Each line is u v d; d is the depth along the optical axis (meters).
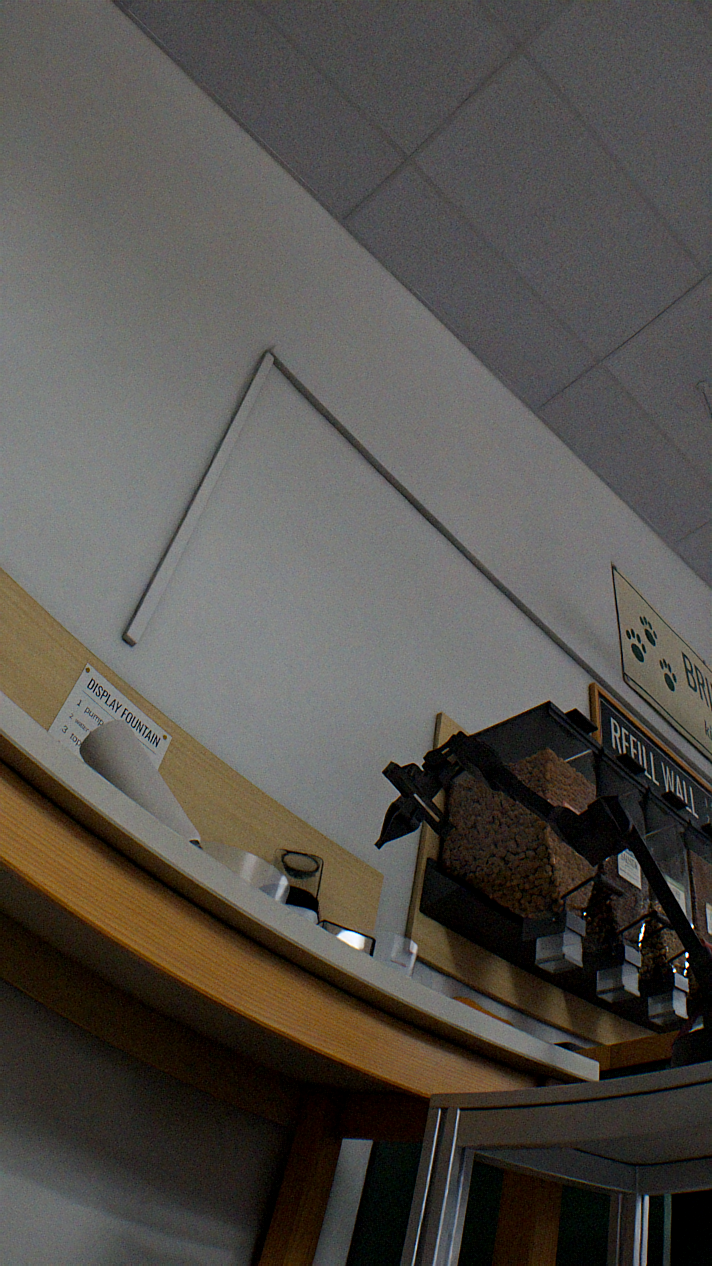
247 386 2.056
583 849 0.802
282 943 0.596
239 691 1.385
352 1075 0.758
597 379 3.236
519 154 2.896
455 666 1.868
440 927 1.222
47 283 1.764
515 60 2.755
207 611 1.471
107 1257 0.495
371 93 2.909
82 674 1.167
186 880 0.587
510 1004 1.165
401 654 1.766
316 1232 0.593
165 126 2.632
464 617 2.038
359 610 1.776
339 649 1.642
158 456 1.667
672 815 1.484
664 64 2.649
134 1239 0.532
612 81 2.715
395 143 2.968
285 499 1.866
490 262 3.102
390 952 1.138
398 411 2.531
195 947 0.566
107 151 2.287
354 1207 0.695
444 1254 0.329
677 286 2.988
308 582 1.725
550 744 1.522
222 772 1.207
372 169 3.033
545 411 3.351
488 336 3.242
